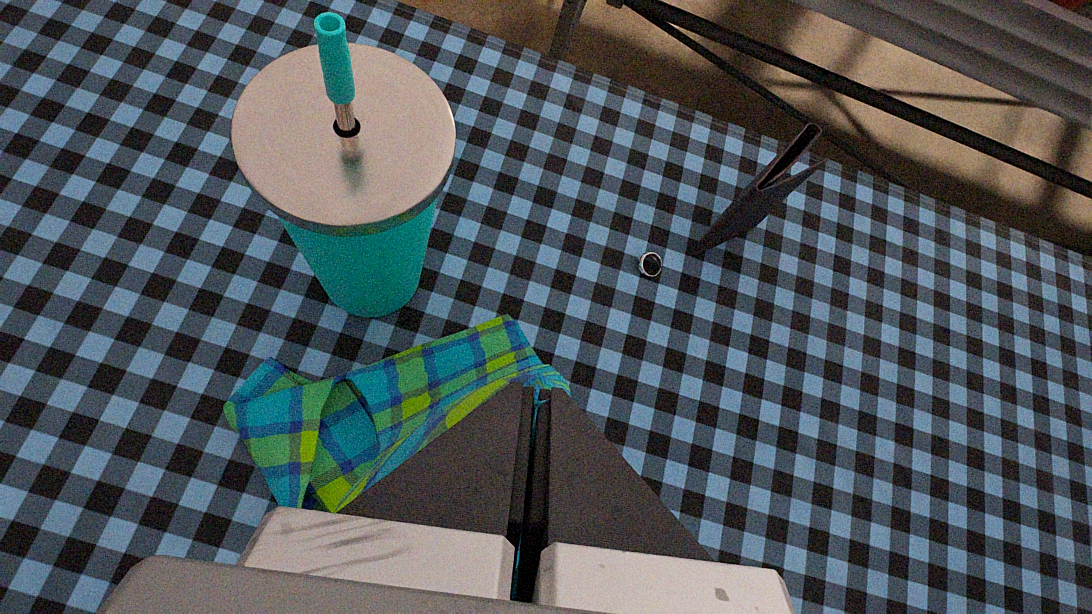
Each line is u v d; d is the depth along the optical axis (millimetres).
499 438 91
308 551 61
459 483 79
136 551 363
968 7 829
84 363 392
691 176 539
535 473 88
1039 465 509
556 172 513
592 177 518
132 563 360
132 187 438
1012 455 507
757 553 437
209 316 418
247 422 383
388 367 409
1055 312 570
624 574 64
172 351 405
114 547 361
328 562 60
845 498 464
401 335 440
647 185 527
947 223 581
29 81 449
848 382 499
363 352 430
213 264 430
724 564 67
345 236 278
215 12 501
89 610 348
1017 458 507
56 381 385
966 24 850
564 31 1100
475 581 60
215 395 401
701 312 495
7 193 419
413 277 401
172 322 412
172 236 431
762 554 437
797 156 434
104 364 394
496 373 360
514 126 520
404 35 530
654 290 493
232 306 423
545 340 460
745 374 483
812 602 432
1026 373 539
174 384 399
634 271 495
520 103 530
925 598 450
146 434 385
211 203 445
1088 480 513
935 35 879
